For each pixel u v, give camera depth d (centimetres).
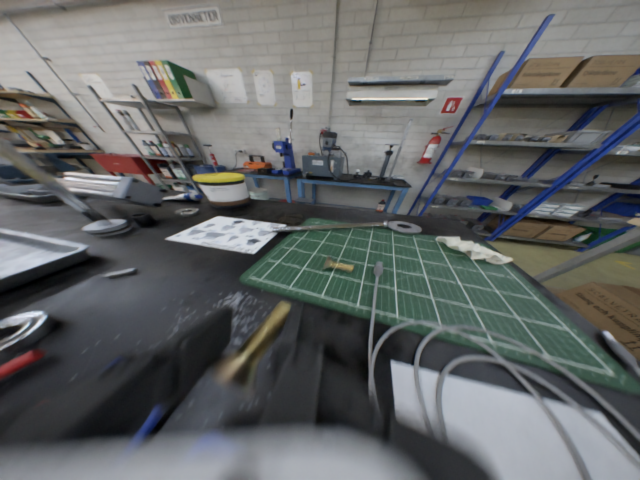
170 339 5.9
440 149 168.8
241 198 48.7
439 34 118.1
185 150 233.9
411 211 229.0
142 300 19.8
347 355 15.4
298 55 140.8
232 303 19.9
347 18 121.4
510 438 11.3
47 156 70.1
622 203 163.9
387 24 119.7
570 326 18.8
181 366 5.8
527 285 24.6
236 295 21.0
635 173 150.6
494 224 200.6
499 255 29.5
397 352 15.9
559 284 130.6
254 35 137.7
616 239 74.8
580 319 20.0
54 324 16.5
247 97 171.1
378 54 131.0
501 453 10.7
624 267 155.7
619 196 164.5
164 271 24.4
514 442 11.1
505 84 104.5
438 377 14.2
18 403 11.8
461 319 19.0
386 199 223.6
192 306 19.4
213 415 11.7
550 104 130.3
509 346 16.5
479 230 192.5
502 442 11.1
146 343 15.6
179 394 5.7
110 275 22.5
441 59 126.2
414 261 28.8
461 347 16.5
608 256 172.7
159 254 28.0
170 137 223.9
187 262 26.4
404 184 154.6
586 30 105.3
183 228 36.8
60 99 217.1
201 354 6.8
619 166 149.4
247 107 177.8
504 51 115.5
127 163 216.7
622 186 133.5
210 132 206.9
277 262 27.0
